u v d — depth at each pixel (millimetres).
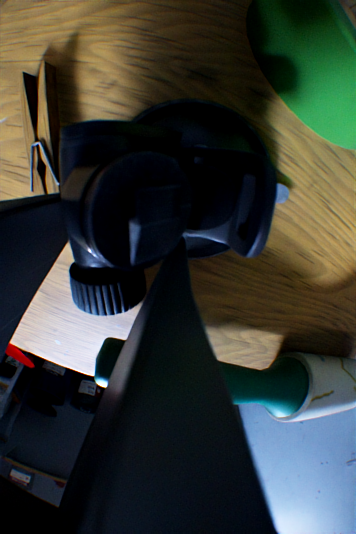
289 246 90
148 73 53
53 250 57
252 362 139
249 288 103
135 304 58
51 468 917
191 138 57
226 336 122
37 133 57
